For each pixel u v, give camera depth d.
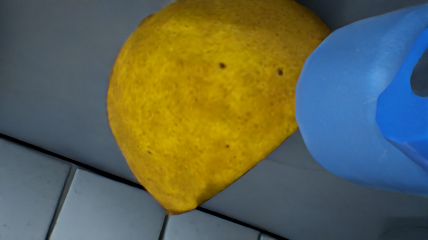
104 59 0.198
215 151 0.118
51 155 0.301
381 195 0.246
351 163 0.071
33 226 0.281
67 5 0.175
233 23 0.123
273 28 0.124
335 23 0.153
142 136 0.123
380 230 0.284
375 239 0.297
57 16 0.181
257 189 0.273
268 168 0.248
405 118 0.057
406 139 0.055
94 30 0.184
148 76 0.122
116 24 0.178
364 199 0.254
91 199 0.294
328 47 0.075
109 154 0.278
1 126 0.278
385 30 0.066
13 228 0.277
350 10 0.147
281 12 0.128
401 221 0.267
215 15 0.124
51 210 0.286
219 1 0.128
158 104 0.120
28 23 0.189
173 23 0.126
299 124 0.079
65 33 0.189
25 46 0.203
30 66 0.216
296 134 0.214
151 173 0.127
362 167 0.070
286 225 0.310
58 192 0.290
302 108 0.076
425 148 0.054
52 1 0.175
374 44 0.065
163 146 0.122
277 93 0.119
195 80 0.118
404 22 0.065
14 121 0.269
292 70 0.120
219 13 0.125
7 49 0.208
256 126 0.117
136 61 0.125
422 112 0.055
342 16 0.150
